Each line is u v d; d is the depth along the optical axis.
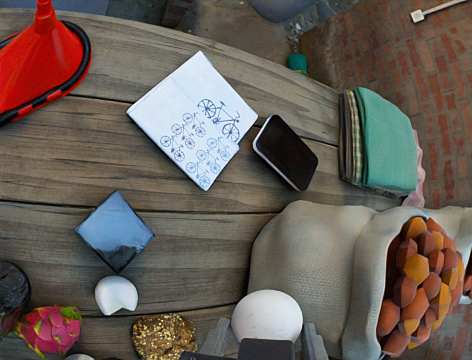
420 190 1.035
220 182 0.485
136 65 0.415
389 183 0.647
